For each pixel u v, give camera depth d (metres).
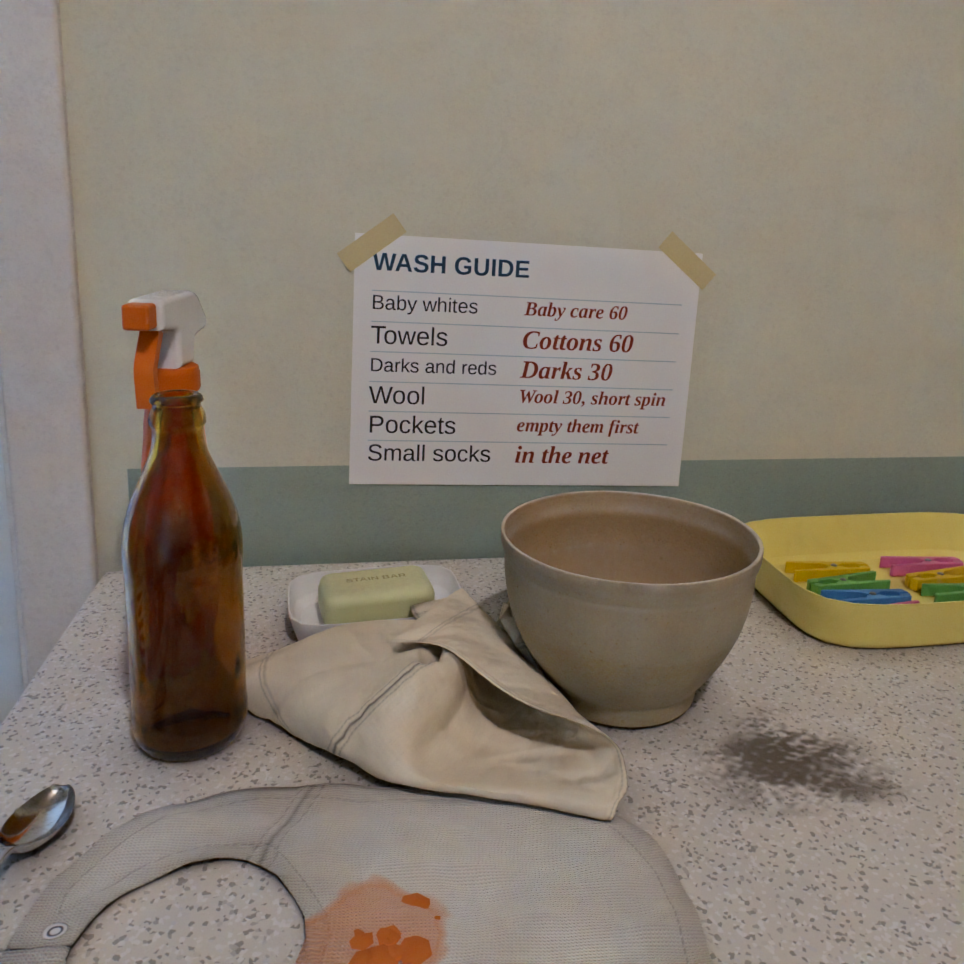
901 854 0.429
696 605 0.476
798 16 0.730
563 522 0.611
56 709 0.520
